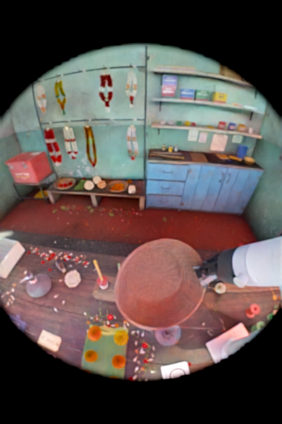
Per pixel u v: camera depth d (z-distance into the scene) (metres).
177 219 2.129
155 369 0.436
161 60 1.444
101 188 2.273
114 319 0.578
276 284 0.182
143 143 2.112
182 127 1.716
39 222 2.056
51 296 0.638
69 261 0.790
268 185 1.649
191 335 0.528
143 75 1.574
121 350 0.487
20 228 1.951
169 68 1.355
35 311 0.576
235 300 0.626
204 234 1.905
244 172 1.731
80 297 0.644
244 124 1.770
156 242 0.363
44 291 0.608
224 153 2.060
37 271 0.733
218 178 1.830
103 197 2.561
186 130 1.934
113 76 1.604
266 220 1.659
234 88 1.517
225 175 1.797
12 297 0.605
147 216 2.176
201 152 2.054
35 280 0.592
